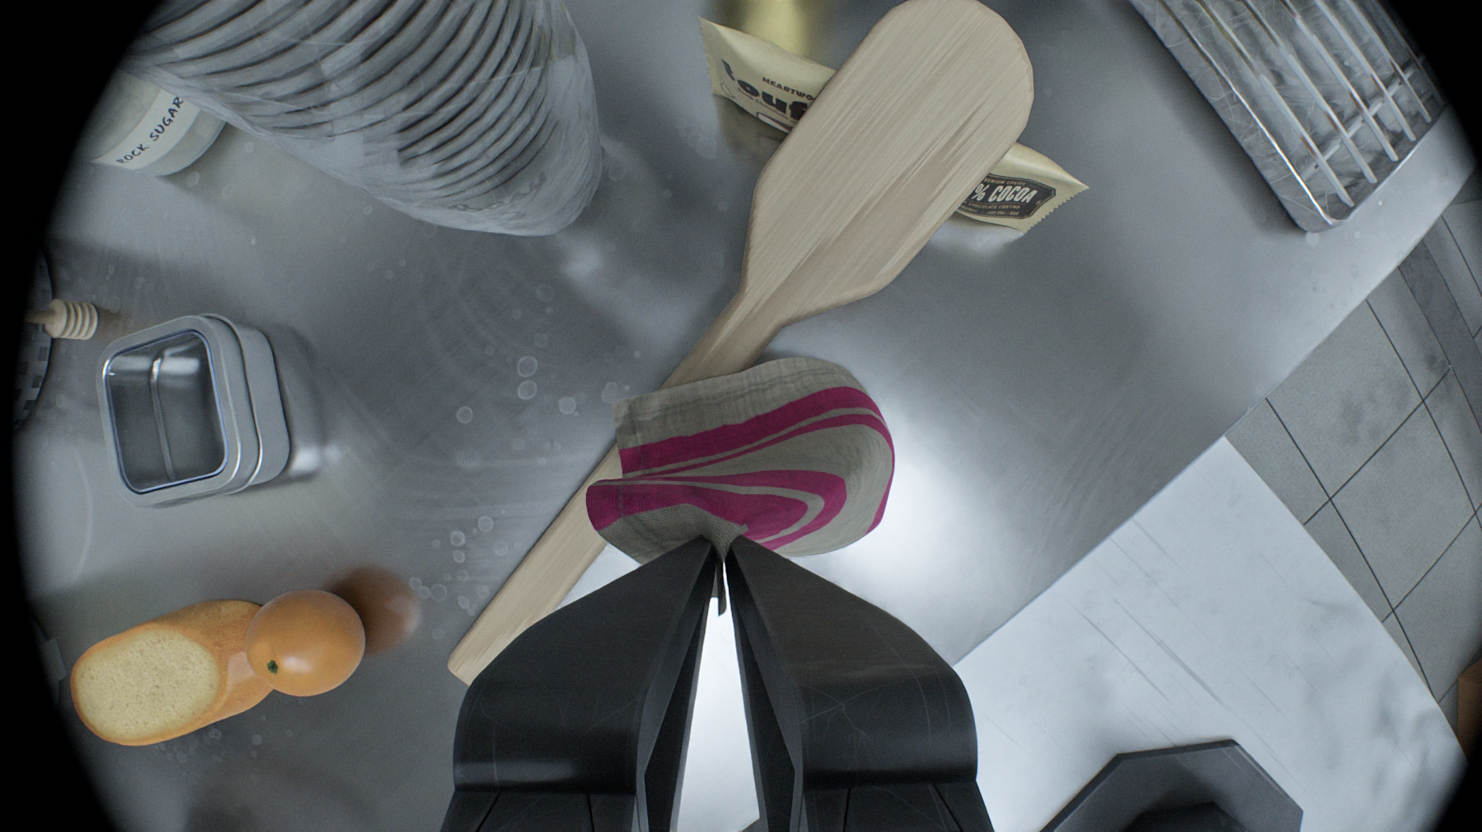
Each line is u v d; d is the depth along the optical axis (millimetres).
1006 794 405
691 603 105
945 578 313
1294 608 399
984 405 308
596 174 282
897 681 73
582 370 305
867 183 236
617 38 294
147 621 293
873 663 77
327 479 307
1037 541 313
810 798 67
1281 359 308
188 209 297
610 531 137
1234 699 403
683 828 321
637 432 257
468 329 303
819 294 246
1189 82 298
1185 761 396
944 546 312
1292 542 396
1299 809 400
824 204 239
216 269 299
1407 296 1122
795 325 304
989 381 307
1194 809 393
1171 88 298
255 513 308
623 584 104
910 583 313
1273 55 293
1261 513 395
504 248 301
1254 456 1140
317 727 316
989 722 402
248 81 115
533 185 233
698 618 116
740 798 320
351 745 317
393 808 319
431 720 316
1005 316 305
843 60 296
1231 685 402
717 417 259
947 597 314
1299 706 404
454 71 150
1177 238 303
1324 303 306
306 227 299
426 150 167
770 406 264
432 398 305
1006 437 309
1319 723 405
